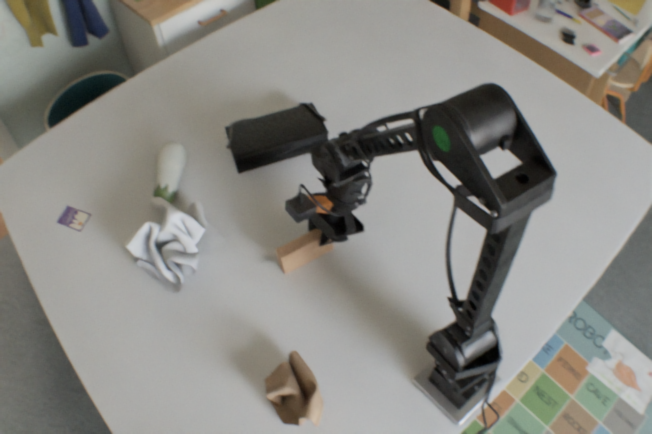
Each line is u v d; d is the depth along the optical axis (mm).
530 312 987
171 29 1609
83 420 1653
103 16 1847
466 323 730
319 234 1039
